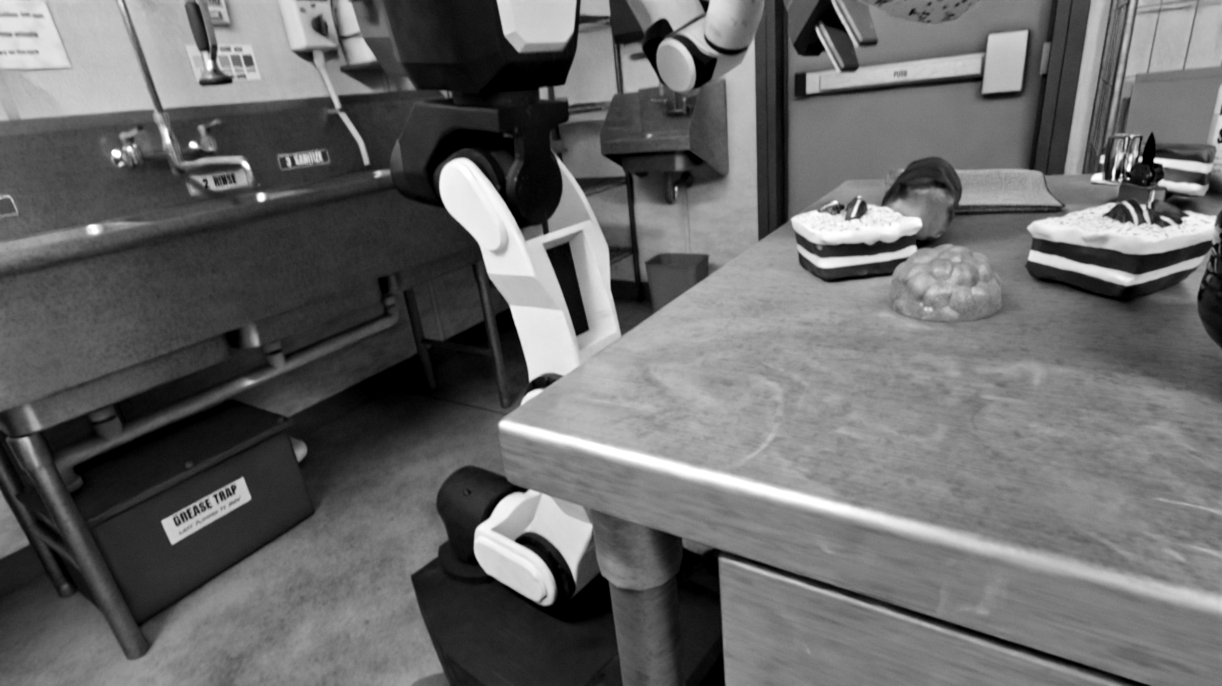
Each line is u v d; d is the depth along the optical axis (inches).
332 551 65.60
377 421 92.94
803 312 16.45
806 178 109.63
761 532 9.91
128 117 67.63
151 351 51.05
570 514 39.25
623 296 135.70
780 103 105.39
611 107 108.48
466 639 44.11
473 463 78.86
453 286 111.87
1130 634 7.43
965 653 8.90
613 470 11.23
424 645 52.58
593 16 107.62
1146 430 9.91
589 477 11.65
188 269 52.63
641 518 11.30
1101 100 76.10
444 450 82.72
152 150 69.13
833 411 11.53
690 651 40.08
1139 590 7.23
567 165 131.22
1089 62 81.01
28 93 61.92
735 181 112.68
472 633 44.56
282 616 57.58
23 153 60.32
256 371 71.70
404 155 36.46
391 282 71.71
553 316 33.82
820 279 18.88
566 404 13.00
